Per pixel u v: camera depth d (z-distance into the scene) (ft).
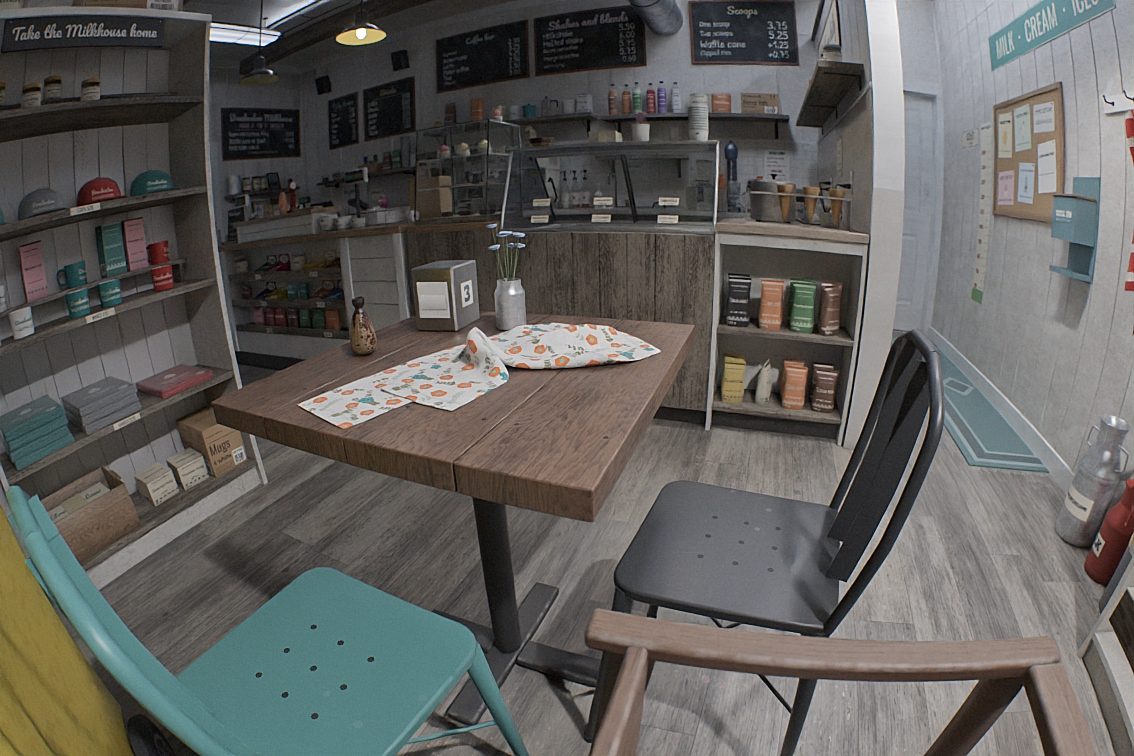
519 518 5.557
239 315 11.080
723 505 3.095
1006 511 4.705
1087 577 3.288
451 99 14.973
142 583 4.013
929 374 1.745
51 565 0.704
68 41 2.567
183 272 5.202
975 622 3.325
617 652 1.135
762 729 2.885
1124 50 2.572
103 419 3.937
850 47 6.043
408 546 5.066
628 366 2.673
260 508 5.597
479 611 4.203
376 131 16.340
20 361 3.434
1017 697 2.443
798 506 3.009
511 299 3.342
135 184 4.294
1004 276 7.342
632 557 2.682
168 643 3.353
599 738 0.873
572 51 13.098
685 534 2.846
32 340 3.040
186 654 3.291
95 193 3.713
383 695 1.802
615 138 7.166
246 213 15.978
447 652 2.060
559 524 5.437
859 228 6.348
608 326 3.144
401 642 2.100
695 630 1.128
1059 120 4.580
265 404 2.304
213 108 13.505
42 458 3.210
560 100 13.802
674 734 2.951
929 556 4.299
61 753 1.021
